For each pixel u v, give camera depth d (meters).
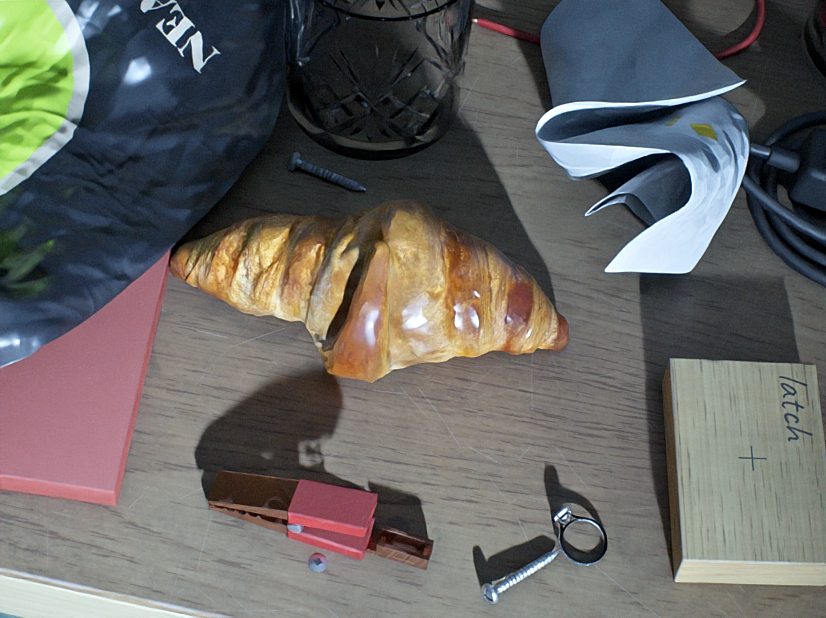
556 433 0.767
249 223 0.774
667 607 0.726
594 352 0.789
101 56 0.826
